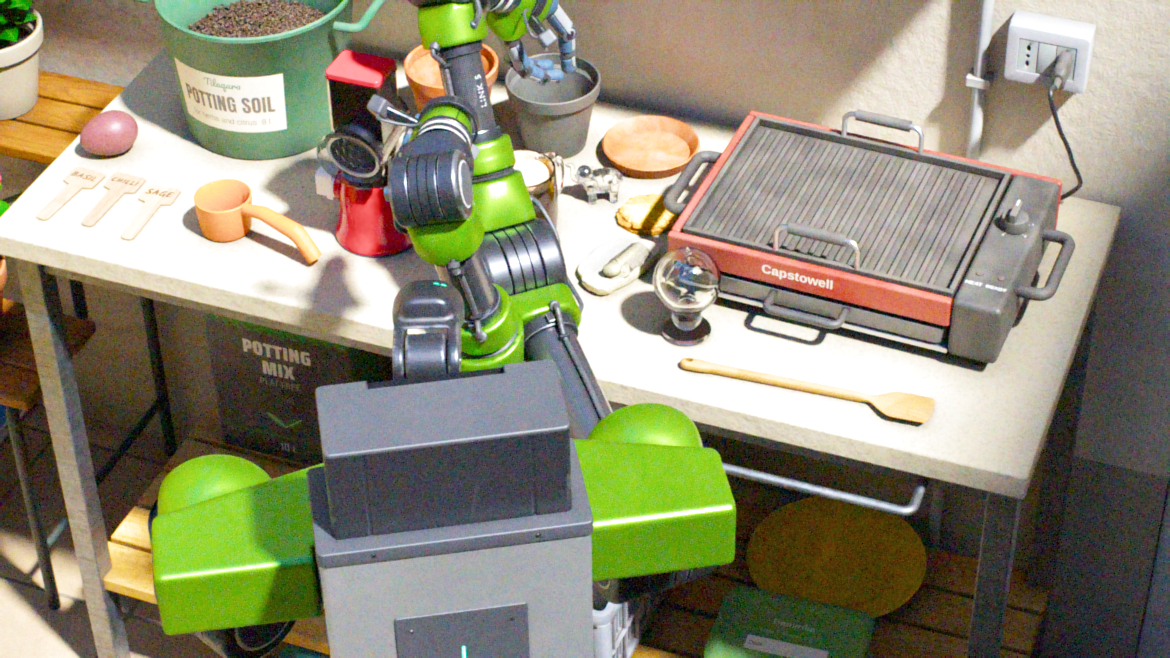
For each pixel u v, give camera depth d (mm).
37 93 3488
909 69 3020
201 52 3003
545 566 2150
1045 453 3223
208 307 2995
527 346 2636
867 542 3442
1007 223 2790
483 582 2149
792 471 3508
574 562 2153
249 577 2232
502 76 3270
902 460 2661
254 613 2262
